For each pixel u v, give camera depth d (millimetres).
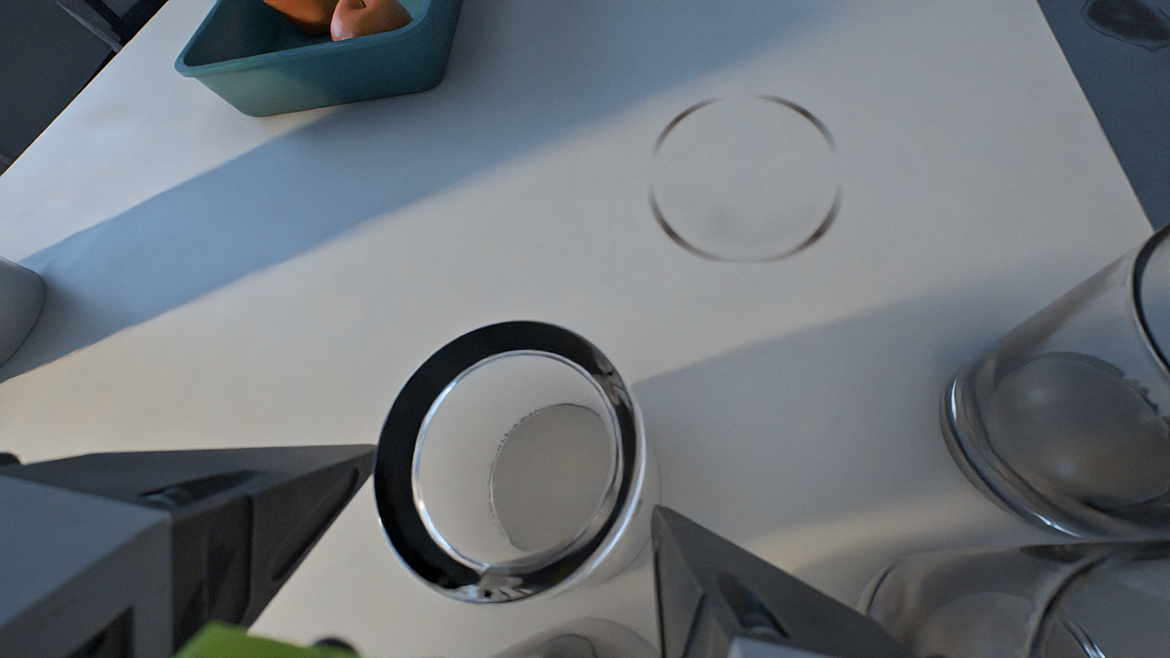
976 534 161
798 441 185
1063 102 240
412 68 318
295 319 259
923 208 224
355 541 196
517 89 324
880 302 206
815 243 226
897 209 227
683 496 182
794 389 194
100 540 54
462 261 258
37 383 270
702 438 191
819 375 195
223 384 247
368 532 197
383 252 272
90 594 51
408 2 401
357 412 225
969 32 275
